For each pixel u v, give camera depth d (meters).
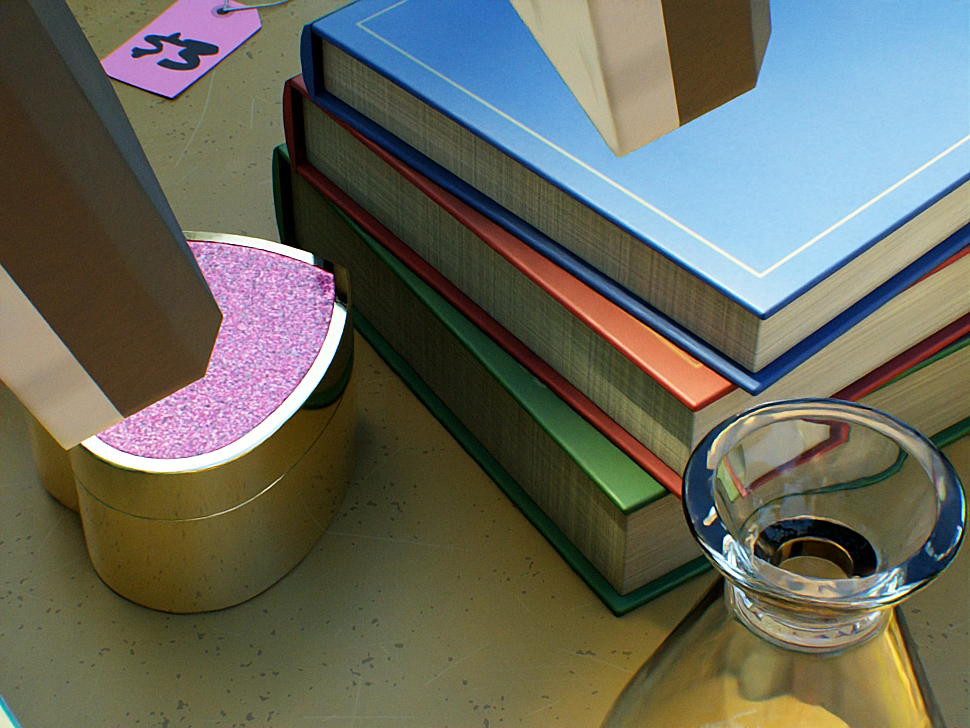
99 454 0.415
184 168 0.557
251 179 0.553
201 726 0.419
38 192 0.075
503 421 0.461
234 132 0.569
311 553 0.455
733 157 0.422
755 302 0.389
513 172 0.432
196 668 0.430
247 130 0.570
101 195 0.078
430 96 0.437
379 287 0.493
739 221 0.407
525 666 0.431
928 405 0.469
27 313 0.081
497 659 0.433
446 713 0.422
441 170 0.451
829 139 0.427
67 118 0.074
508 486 0.467
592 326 0.418
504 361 0.450
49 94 0.072
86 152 0.076
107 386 0.088
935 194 0.414
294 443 0.429
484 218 0.442
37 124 0.072
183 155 0.561
